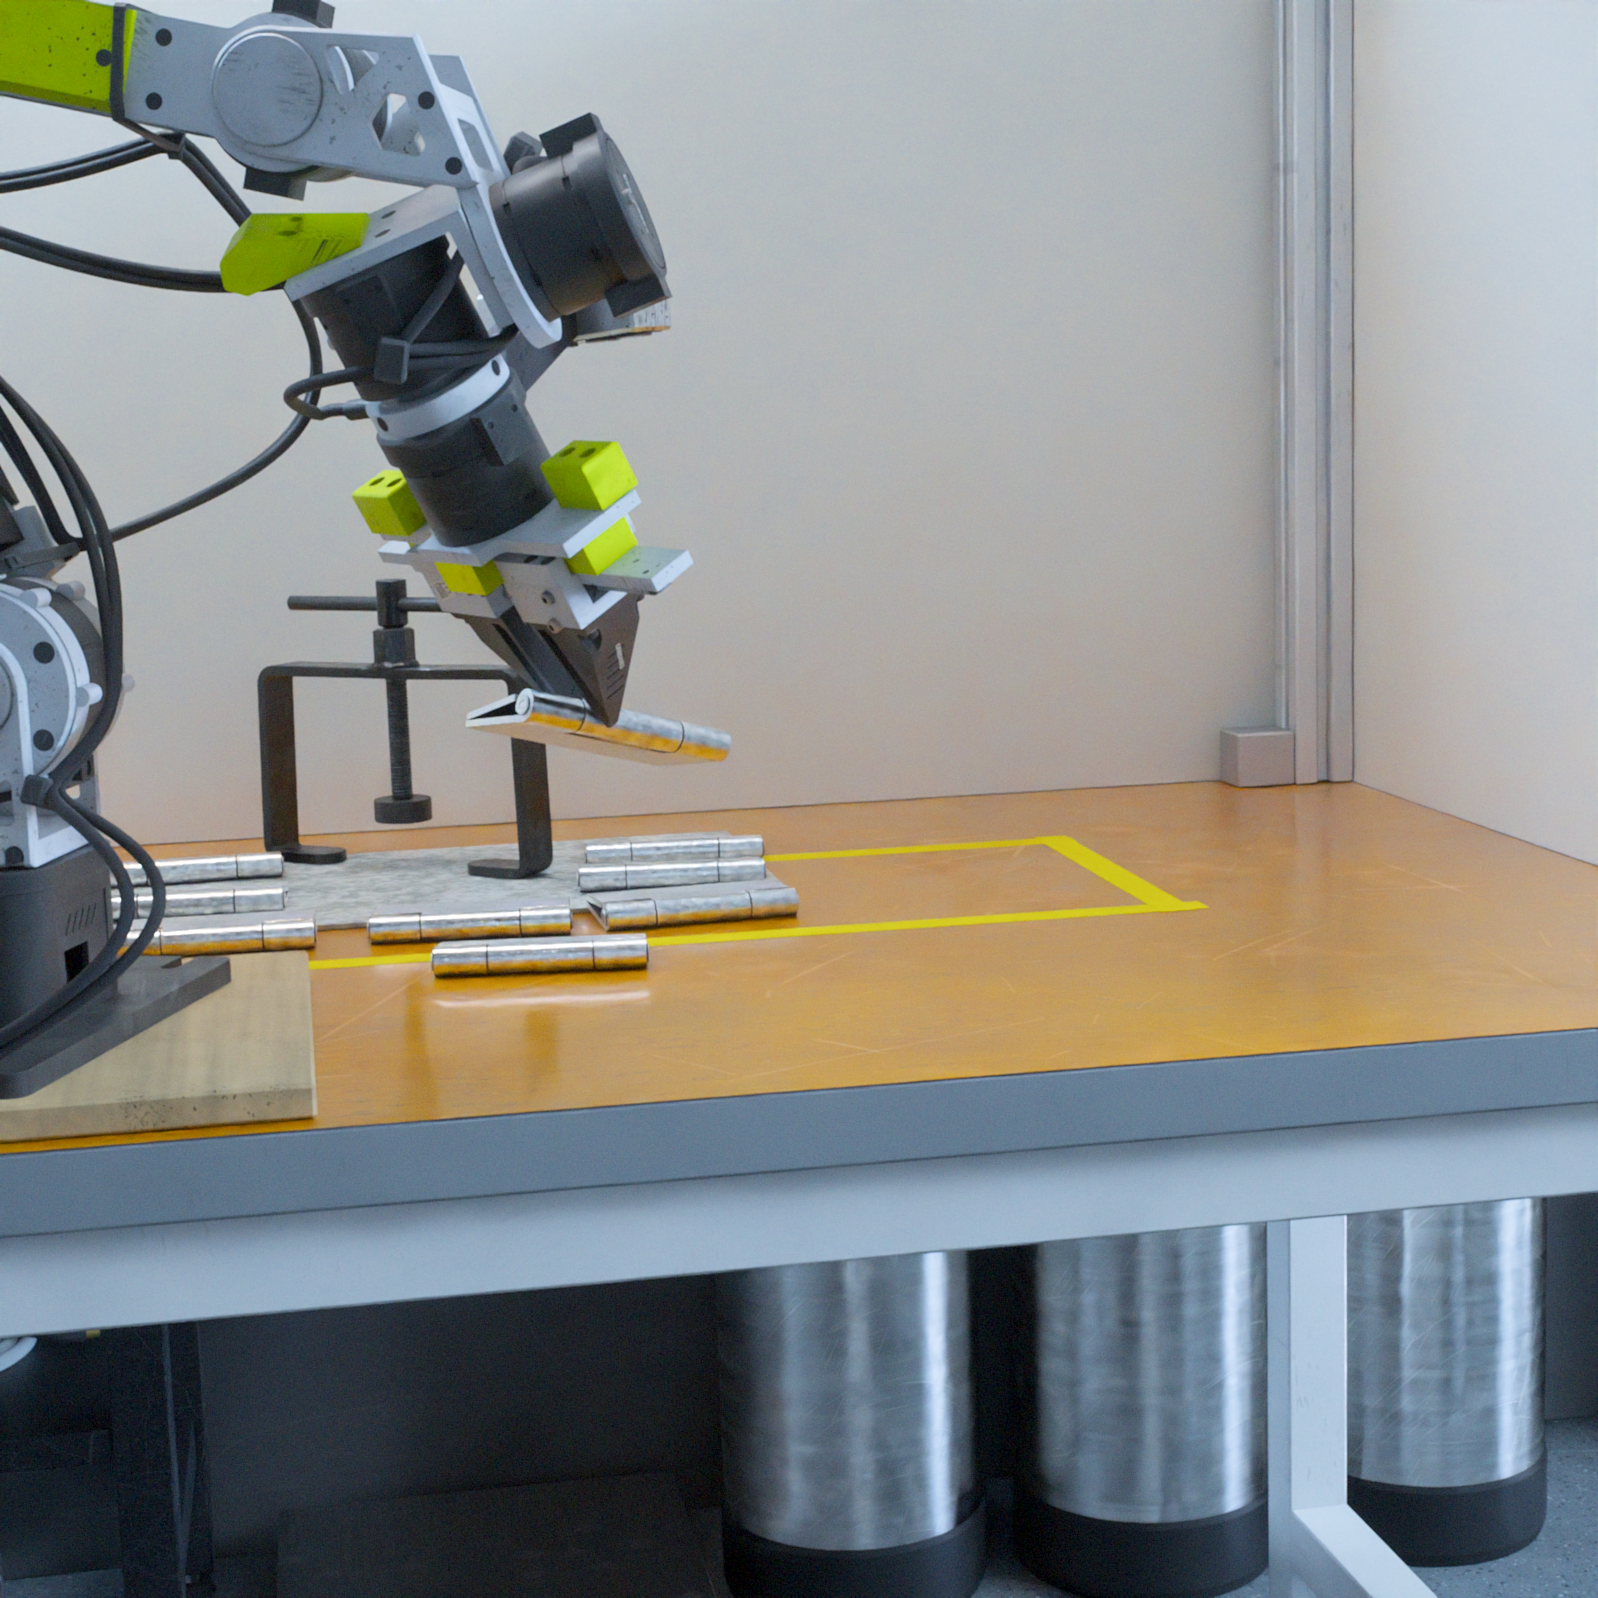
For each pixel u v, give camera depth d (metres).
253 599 1.677
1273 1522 1.876
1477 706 1.595
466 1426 2.364
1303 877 1.455
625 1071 1.083
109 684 1.089
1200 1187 1.094
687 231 1.695
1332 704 1.779
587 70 1.669
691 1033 1.144
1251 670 1.806
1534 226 1.488
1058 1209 1.083
